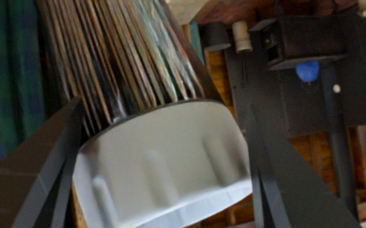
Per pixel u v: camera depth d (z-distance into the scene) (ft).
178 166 0.364
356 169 15.313
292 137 15.458
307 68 11.812
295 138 15.483
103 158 0.382
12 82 3.275
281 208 0.298
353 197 11.790
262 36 12.456
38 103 3.273
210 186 0.363
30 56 3.253
